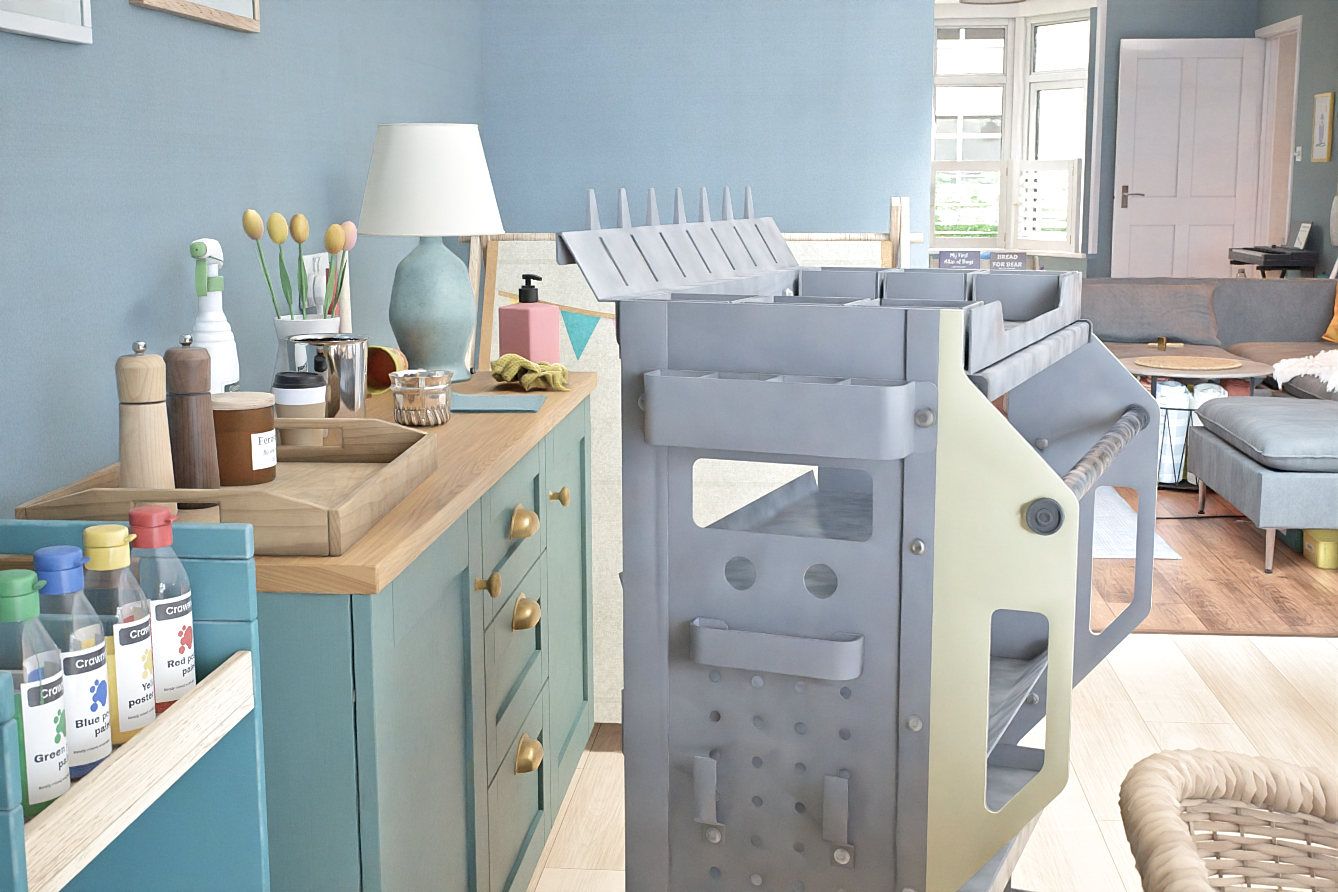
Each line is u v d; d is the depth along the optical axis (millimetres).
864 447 1471
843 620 1566
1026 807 1520
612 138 4062
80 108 1855
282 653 1511
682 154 4053
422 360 2764
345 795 1529
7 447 1696
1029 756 2182
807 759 1604
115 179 1949
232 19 2275
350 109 2922
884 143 4005
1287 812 1191
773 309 1546
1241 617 4255
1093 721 3449
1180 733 3373
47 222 1778
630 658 1660
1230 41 10579
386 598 1550
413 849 1704
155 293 2071
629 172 4072
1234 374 5745
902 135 3998
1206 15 10710
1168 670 3802
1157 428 2054
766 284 2011
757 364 1561
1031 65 11423
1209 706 3544
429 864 1776
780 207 4053
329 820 1535
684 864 1676
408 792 1680
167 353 1667
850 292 2075
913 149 4001
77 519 1518
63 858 1055
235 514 1509
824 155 4022
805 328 1536
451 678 1873
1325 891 1198
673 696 1651
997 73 11546
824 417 1482
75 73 1841
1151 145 10728
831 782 1567
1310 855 1194
